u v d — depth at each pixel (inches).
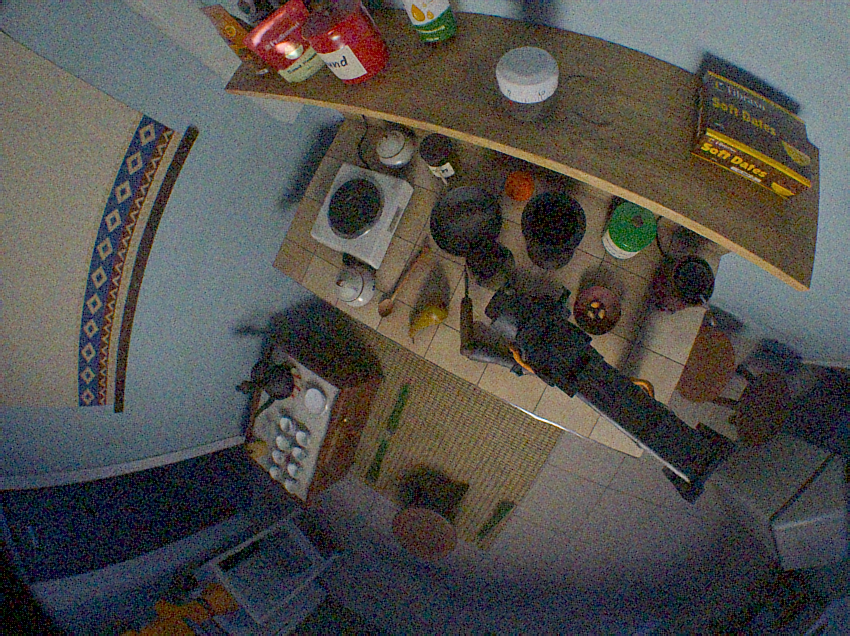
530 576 48.49
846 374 34.85
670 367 26.31
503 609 47.68
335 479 51.64
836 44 4.46
